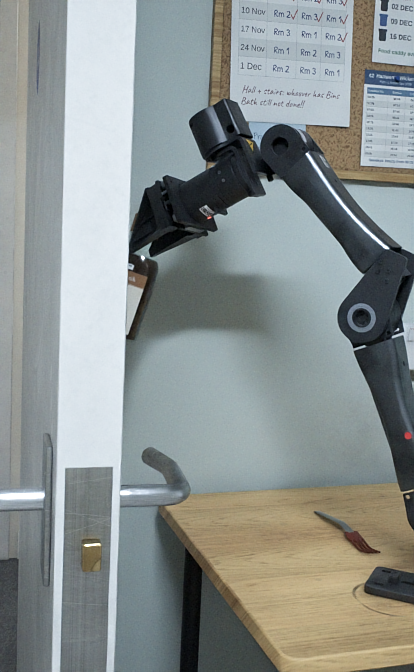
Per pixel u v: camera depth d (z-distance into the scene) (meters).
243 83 1.416
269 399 1.520
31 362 0.998
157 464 0.711
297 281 1.506
